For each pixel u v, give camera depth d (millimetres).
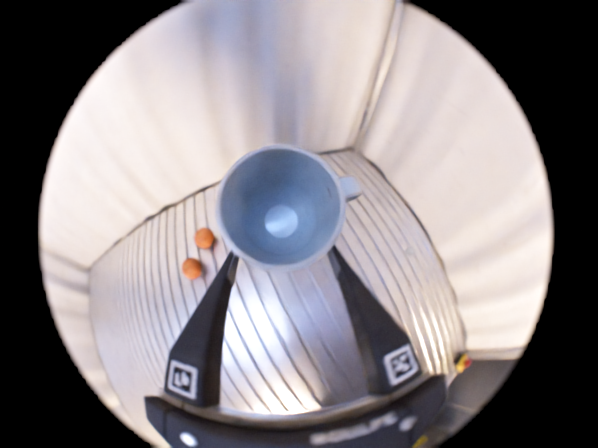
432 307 326
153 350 215
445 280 367
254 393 216
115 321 201
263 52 169
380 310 57
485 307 165
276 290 366
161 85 119
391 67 216
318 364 270
